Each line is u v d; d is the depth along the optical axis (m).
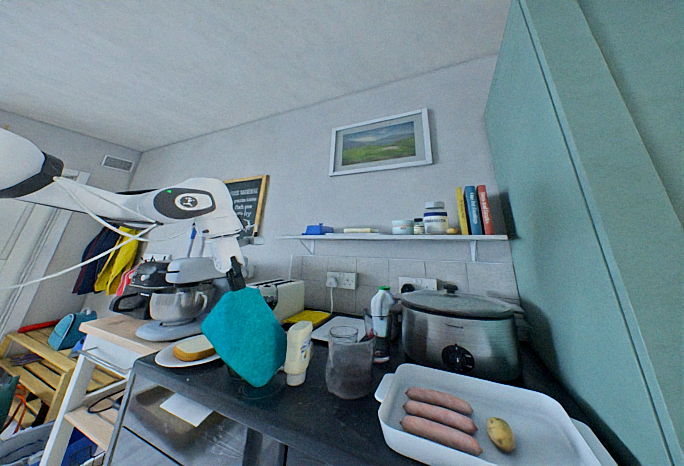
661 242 0.283
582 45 0.394
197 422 0.423
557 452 0.328
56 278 1.761
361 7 0.882
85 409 0.806
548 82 0.411
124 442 0.518
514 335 0.529
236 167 1.622
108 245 1.863
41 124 1.773
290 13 0.910
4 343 1.507
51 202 0.350
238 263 0.525
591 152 0.341
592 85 0.368
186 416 0.437
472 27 0.957
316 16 0.920
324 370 0.535
